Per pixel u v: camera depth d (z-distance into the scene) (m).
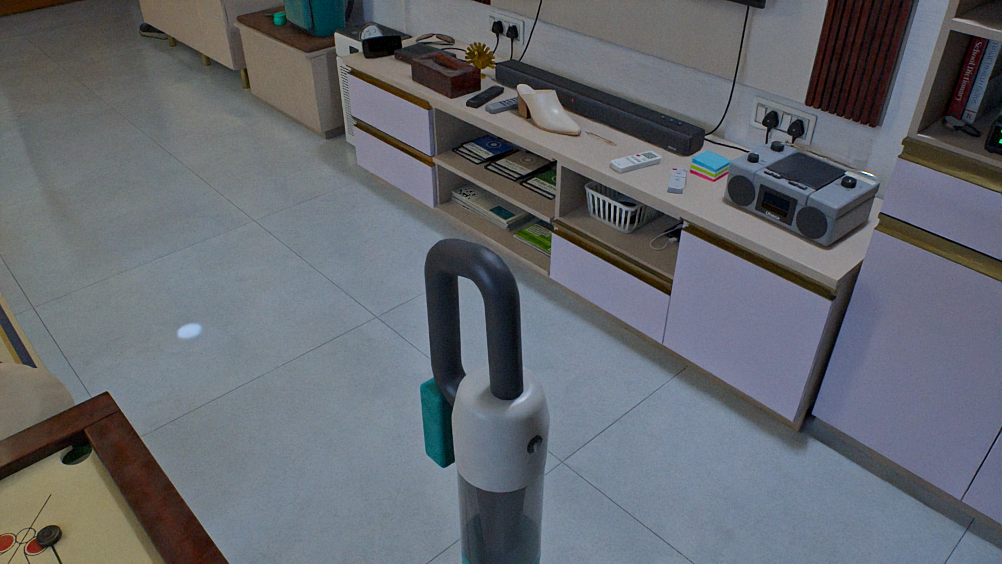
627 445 1.926
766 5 1.929
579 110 2.324
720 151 2.138
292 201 2.945
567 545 1.683
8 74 4.140
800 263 1.678
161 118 3.610
